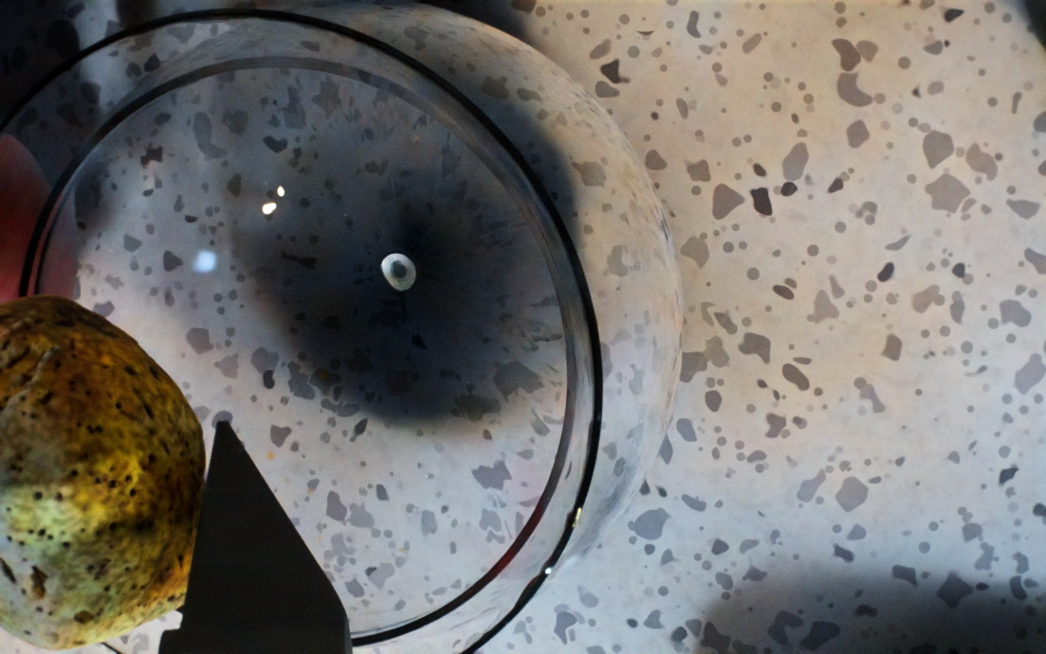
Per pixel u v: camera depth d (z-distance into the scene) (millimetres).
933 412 320
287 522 197
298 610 178
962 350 317
